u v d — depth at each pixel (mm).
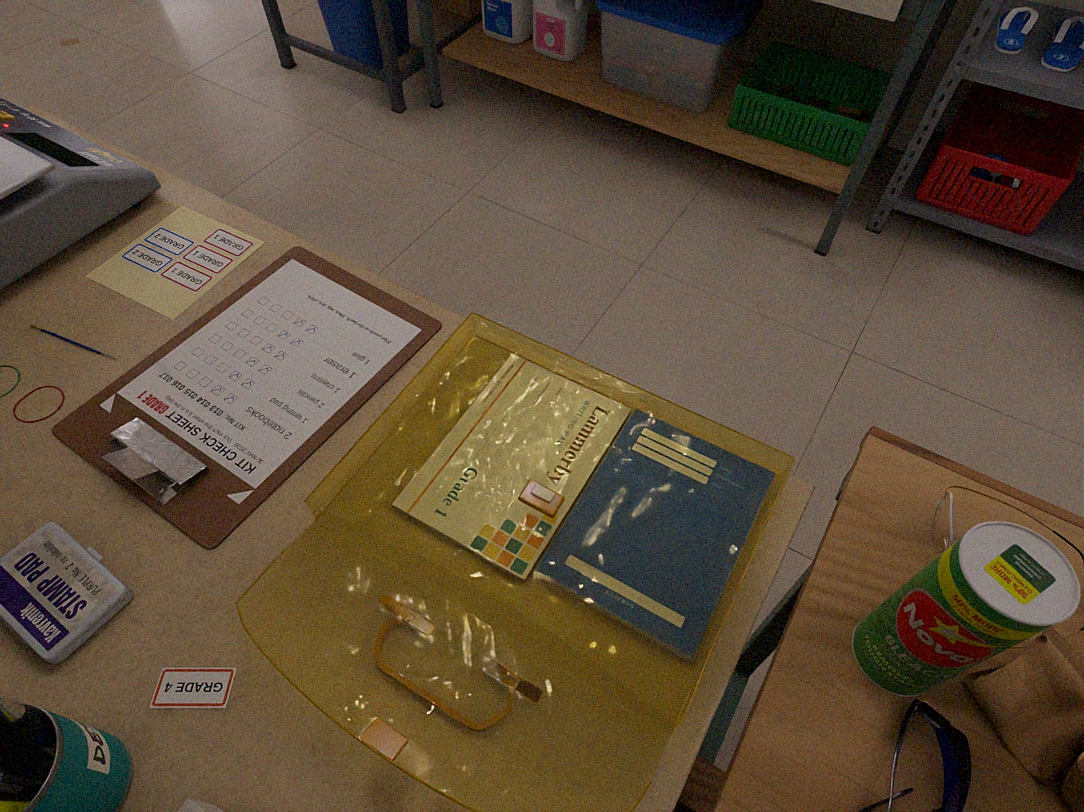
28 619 561
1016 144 2007
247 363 733
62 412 698
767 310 1834
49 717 442
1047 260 1954
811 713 542
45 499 641
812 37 2134
